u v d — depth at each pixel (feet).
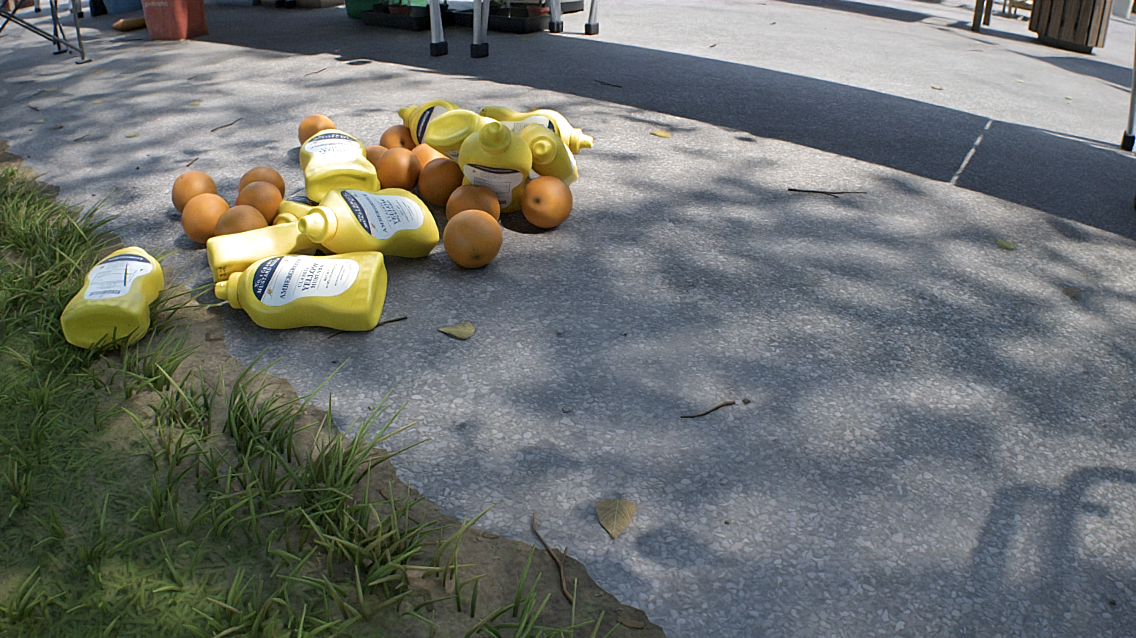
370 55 7.013
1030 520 1.642
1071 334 2.452
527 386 2.200
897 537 1.632
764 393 2.168
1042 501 1.698
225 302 2.626
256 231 2.581
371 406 2.087
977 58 8.418
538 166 3.182
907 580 1.512
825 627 1.416
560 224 3.270
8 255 2.989
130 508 1.674
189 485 1.766
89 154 4.369
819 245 3.116
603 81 5.882
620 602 1.499
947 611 1.422
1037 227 3.390
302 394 2.140
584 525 1.703
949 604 1.439
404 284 2.762
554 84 5.757
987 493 1.743
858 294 2.723
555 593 1.518
